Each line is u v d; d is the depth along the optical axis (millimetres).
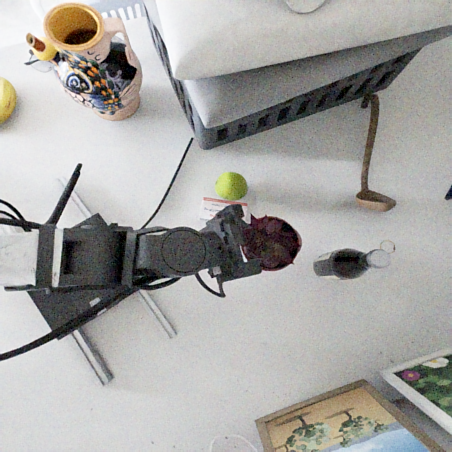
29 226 330
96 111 760
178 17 419
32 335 652
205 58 424
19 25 2019
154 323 661
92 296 636
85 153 745
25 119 760
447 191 742
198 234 346
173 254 328
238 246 422
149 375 638
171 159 747
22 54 798
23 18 2031
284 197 731
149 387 634
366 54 520
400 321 673
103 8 1790
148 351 648
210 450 602
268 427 596
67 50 559
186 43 414
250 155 753
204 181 736
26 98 773
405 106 790
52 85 782
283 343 657
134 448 611
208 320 664
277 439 562
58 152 744
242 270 441
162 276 351
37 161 737
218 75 465
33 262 328
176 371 641
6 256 320
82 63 595
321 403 614
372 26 448
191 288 679
